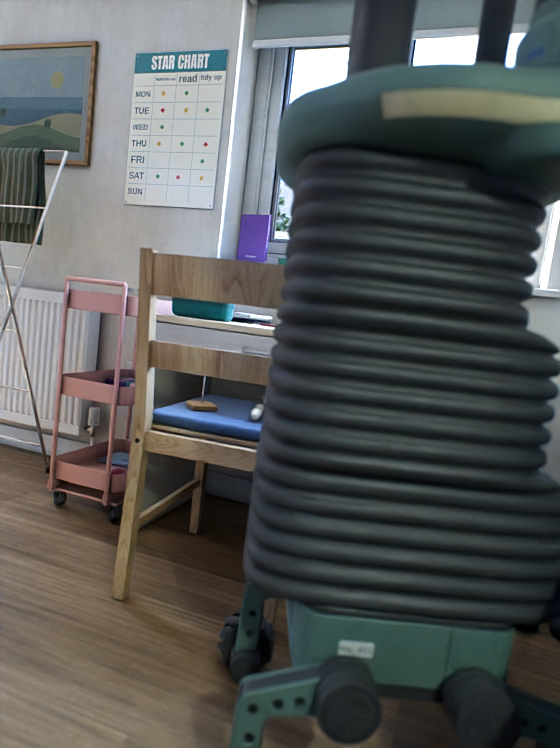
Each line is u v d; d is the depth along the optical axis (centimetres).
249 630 105.5
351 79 61.7
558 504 77.8
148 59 212.7
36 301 226.5
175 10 208.2
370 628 77.8
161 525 179.6
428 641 78.4
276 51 215.5
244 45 204.4
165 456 183.7
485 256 68.1
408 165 66.5
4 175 211.5
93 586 137.5
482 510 77.0
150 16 211.9
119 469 178.7
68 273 232.6
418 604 77.5
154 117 213.4
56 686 101.8
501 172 65.3
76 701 98.7
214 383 208.0
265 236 204.5
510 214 68.6
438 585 77.2
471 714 71.3
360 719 70.5
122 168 220.4
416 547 76.5
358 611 78.0
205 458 127.2
